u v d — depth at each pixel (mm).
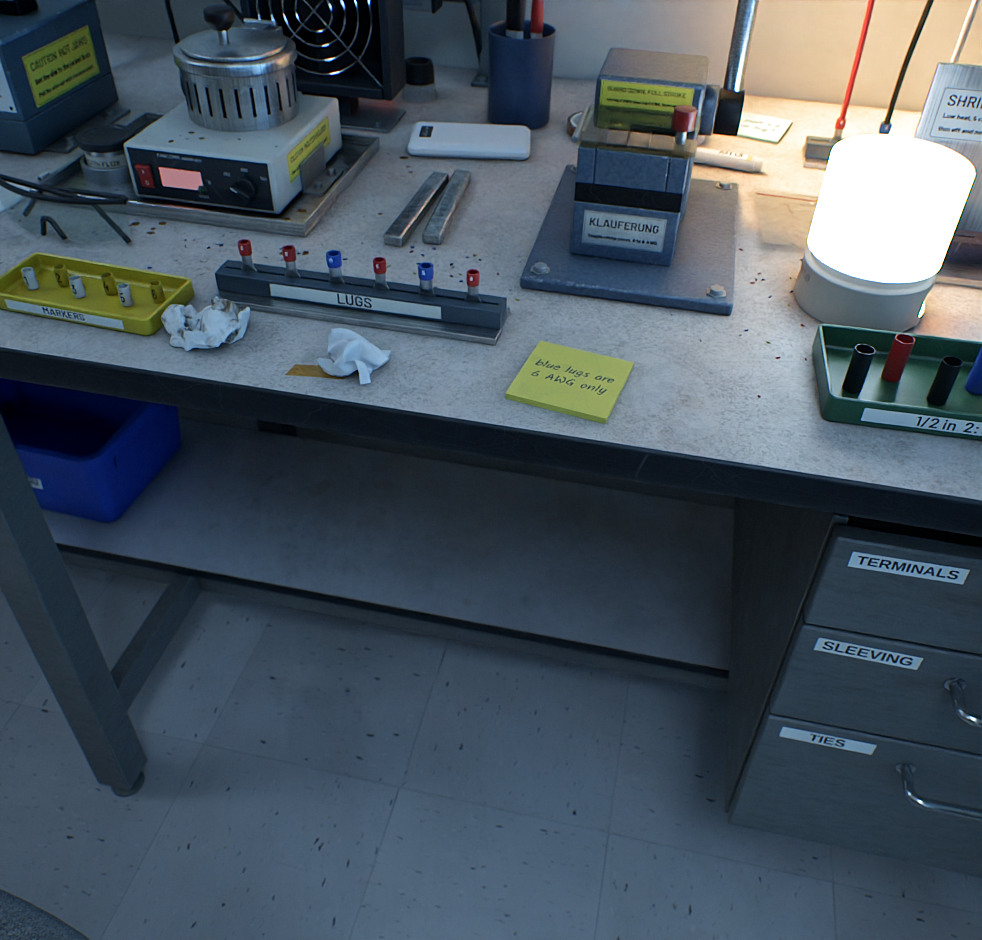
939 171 674
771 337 725
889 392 667
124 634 1495
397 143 1010
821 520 737
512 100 1024
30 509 949
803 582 769
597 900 1188
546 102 1041
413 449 1693
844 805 902
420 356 691
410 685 1434
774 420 642
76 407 1578
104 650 1470
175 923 1151
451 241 835
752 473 607
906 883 1216
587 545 1400
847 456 614
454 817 1269
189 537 1390
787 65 1138
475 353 696
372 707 1402
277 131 871
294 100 892
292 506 1448
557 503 1470
